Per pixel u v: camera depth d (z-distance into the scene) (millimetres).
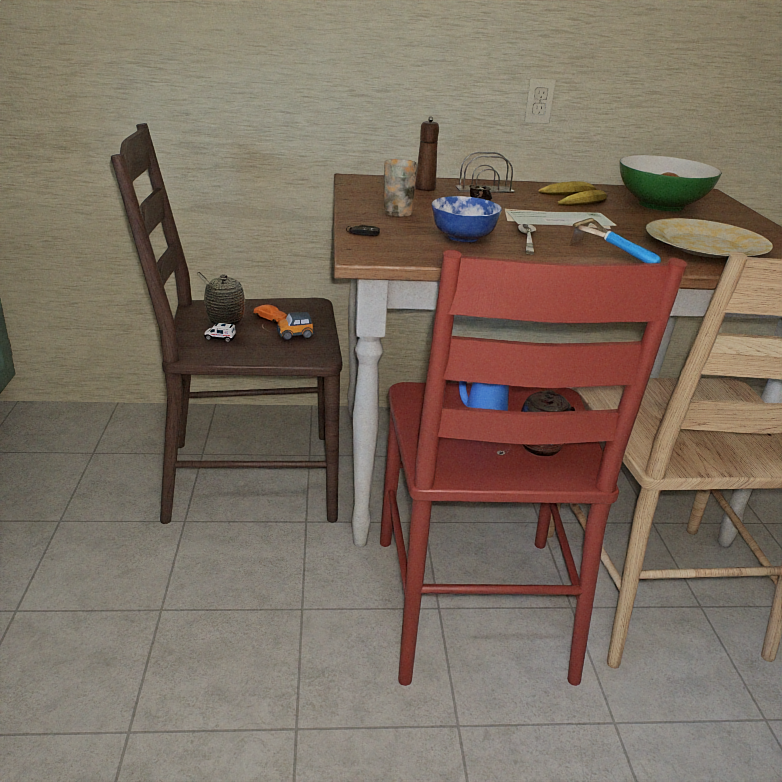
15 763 1343
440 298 1132
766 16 2009
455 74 2029
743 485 1449
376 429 1728
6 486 2026
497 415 1271
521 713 1492
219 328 1819
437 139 1953
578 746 1435
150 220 1774
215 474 2125
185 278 1974
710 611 1765
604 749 1432
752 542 1711
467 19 1967
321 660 1578
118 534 1884
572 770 1391
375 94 2040
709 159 2181
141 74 1980
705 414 1355
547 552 1914
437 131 1938
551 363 1197
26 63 1950
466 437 1297
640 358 1216
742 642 1687
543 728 1465
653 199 1919
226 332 1820
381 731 1440
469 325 2384
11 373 2299
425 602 1740
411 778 1359
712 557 1933
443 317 1148
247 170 2114
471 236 1606
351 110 2055
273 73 1999
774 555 1953
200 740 1402
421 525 1398
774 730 1490
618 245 1595
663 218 1890
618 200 2021
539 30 1990
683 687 1569
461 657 1606
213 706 1467
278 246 2223
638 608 1760
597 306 1134
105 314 2290
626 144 2146
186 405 2162
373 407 1693
